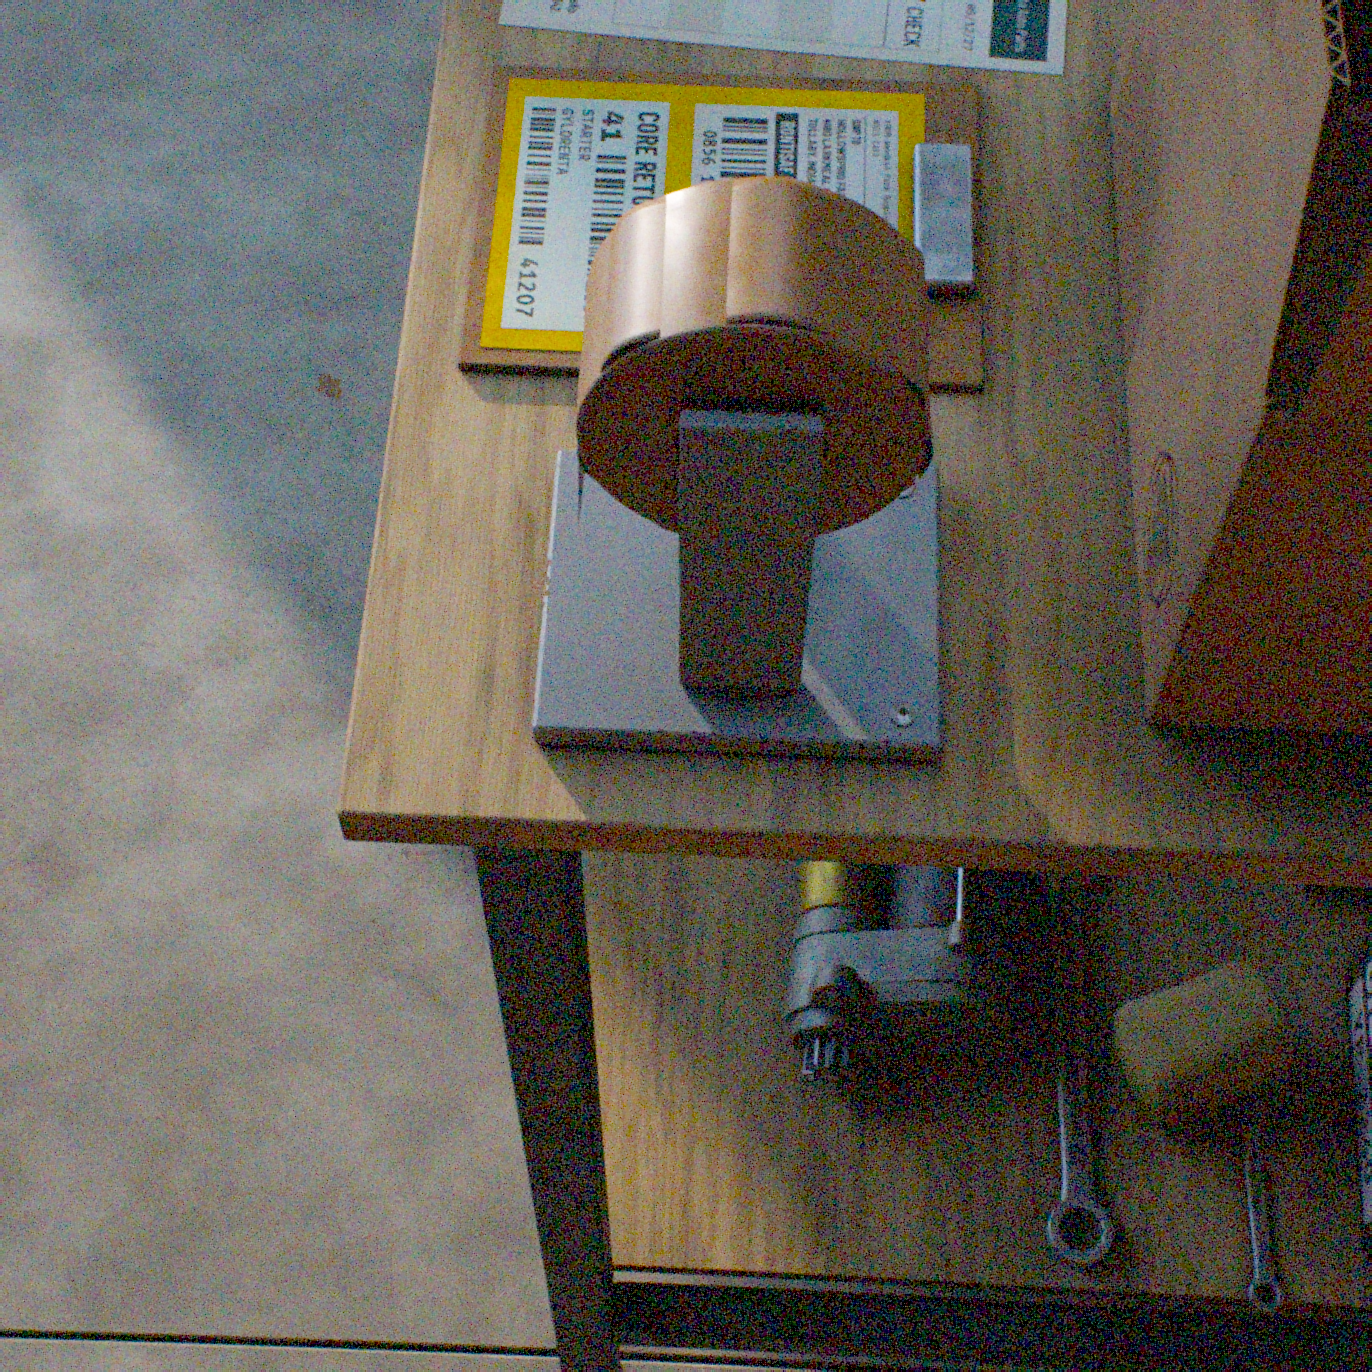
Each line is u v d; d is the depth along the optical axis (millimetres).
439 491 699
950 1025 1271
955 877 1282
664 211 555
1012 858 648
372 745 654
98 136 1949
